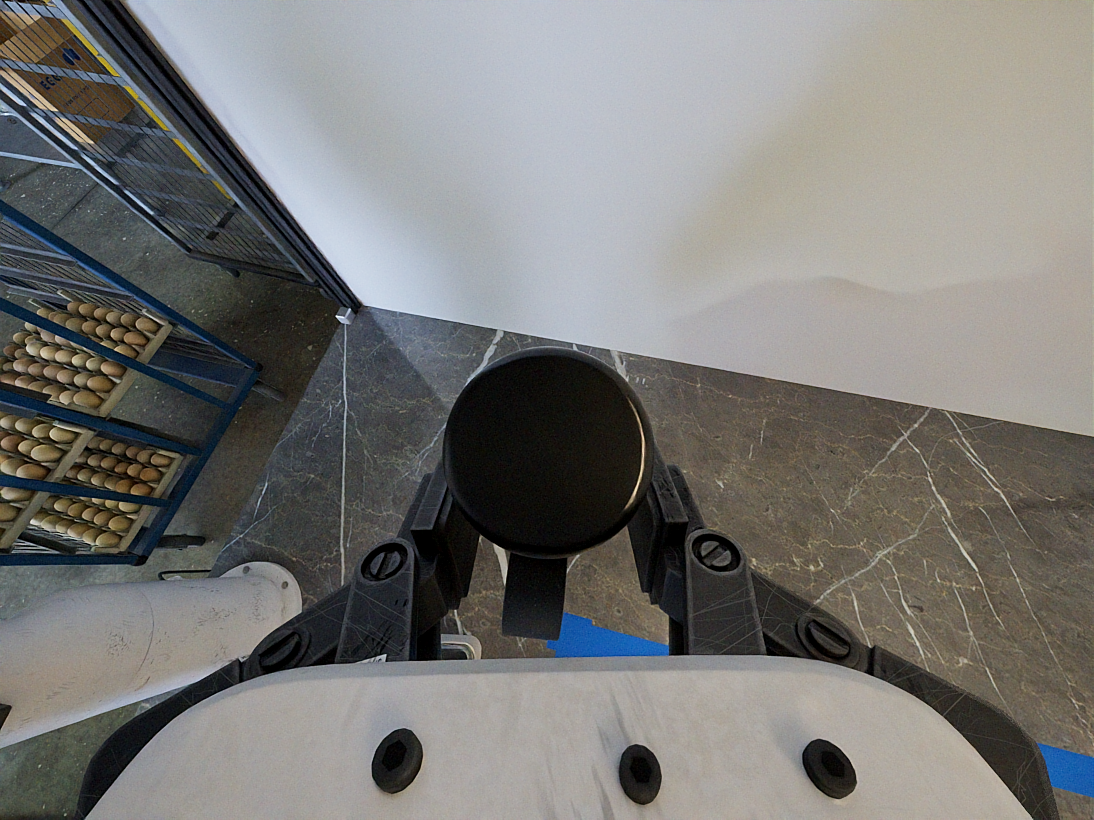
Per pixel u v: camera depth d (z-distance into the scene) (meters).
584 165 0.305
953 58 0.204
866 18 0.197
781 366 0.493
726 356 0.501
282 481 0.491
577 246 0.385
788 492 0.465
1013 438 0.482
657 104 0.255
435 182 0.353
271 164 0.377
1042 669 0.389
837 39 0.207
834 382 0.499
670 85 0.243
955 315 0.357
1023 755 0.053
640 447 0.074
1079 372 0.387
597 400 0.074
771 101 0.239
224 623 0.349
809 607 0.070
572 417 0.074
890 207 0.281
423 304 0.553
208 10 0.264
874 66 0.213
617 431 0.074
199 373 1.380
